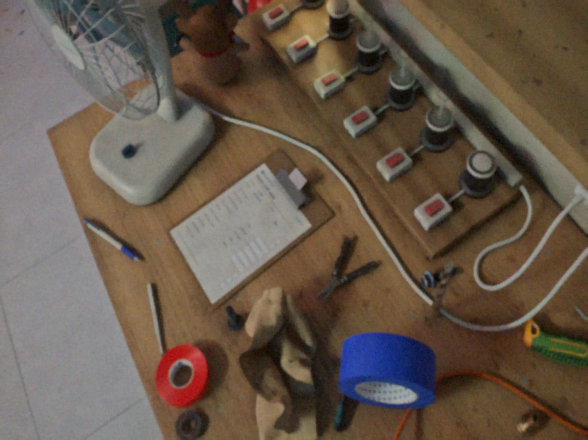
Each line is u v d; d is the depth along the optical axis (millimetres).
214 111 993
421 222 809
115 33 657
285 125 977
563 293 770
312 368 758
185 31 973
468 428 698
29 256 1842
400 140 895
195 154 949
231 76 1021
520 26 396
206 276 842
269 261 844
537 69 374
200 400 754
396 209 835
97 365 1627
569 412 691
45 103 2191
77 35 2374
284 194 900
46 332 1697
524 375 722
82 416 1556
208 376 761
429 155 874
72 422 1550
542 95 363
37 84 2252
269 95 1016
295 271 834
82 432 1533
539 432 684
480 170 791
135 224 908
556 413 693
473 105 938
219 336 796
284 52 1024
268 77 1039
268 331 720
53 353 1660
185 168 941
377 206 874
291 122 979
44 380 1621
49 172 2012
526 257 803
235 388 757
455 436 695
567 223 822
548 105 358
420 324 772
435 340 759
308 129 967
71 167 983
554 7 402
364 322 782
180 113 972
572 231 815
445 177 851
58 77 2257
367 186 895
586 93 360
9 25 2475
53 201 1944
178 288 842
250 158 950
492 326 748
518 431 688
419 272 811
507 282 750
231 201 906
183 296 834
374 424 714
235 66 1017
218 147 969
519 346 741
